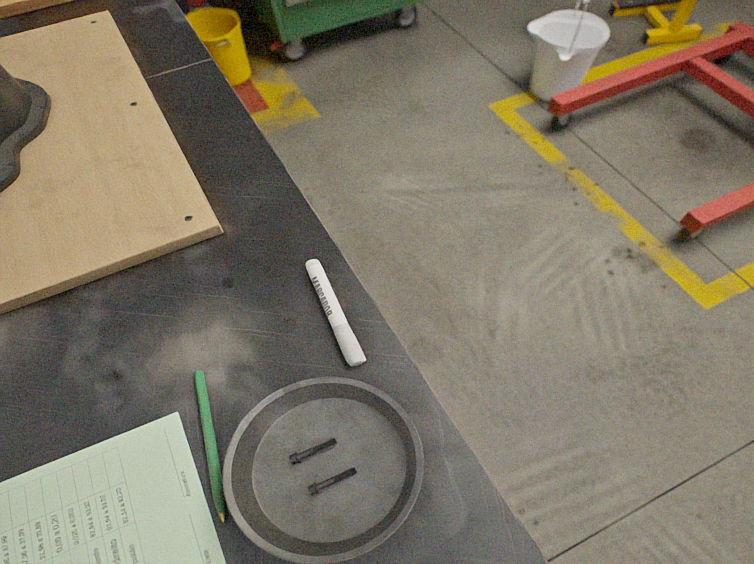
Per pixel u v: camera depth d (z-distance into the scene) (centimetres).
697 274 147.7
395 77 200.1
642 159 172.8
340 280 48.9
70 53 67.0
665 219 158.8
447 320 142.0
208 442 40.2
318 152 179.0
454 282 148.6
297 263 50.1
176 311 47.6
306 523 36.4
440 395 130.5
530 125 183.2
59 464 40.3
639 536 112.0
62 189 54.0
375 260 153.6
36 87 61.8
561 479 118.8
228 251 51.2
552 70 176.8
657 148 175.3
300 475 38.1
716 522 113.1
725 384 129.9
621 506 115.3
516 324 140.7
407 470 37.8
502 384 131.6
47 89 63.1
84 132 58.7
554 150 176.2
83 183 54.4
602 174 169.6
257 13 214.1
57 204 52.9
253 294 48.4
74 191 53.8
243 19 224.5
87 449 40.9
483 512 37.6
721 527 112.5
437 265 152.0
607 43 208.1
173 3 76.1
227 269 50.0
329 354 44.8
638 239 154.9
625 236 155.7
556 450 122.3
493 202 164.5
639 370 132.5
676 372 132.0
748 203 141.8
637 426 124.8
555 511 115.2
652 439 123.1
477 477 39.0
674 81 194.1
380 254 154.7
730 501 115.2
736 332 137.5
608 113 185.5
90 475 39.8
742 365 132.5
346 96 194.8
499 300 144.9
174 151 56.6
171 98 64.2
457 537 36.8
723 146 175.0
